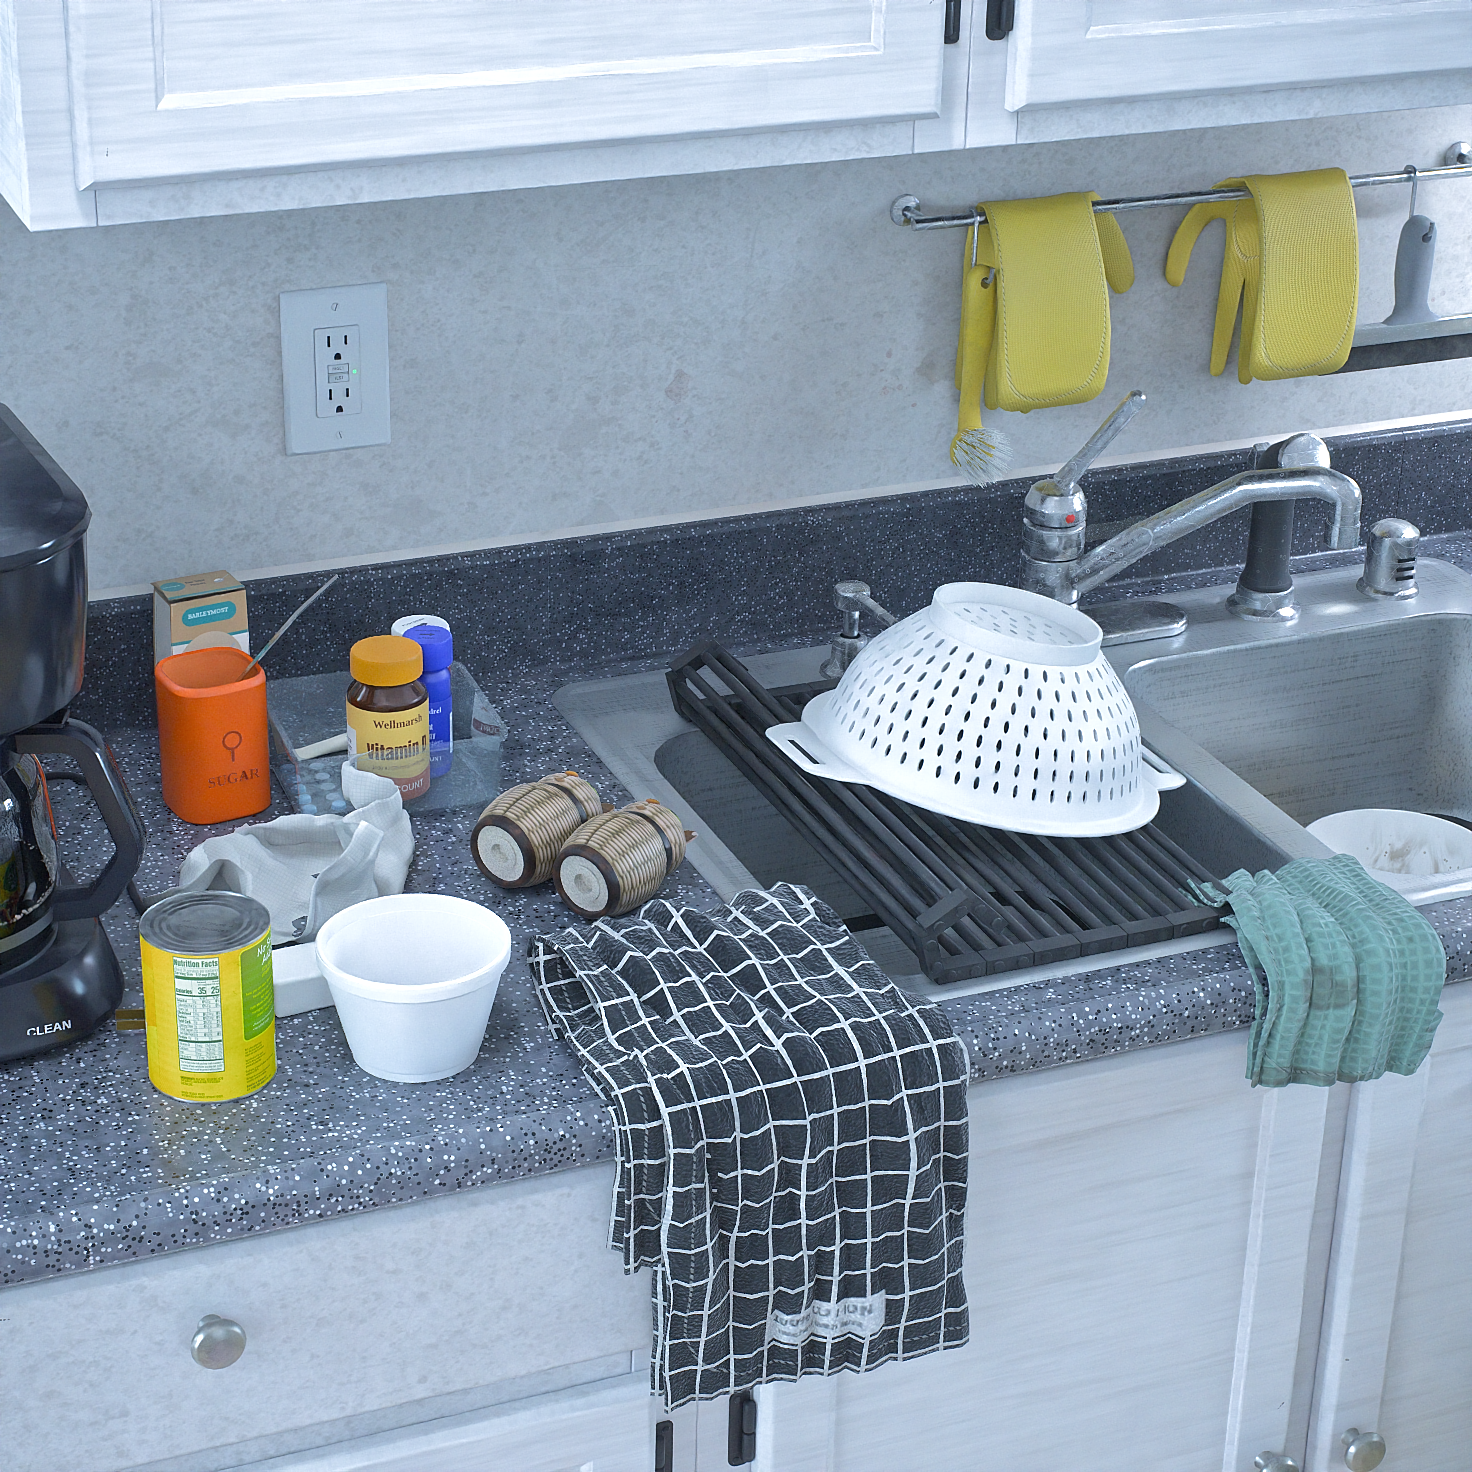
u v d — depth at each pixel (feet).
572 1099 6.044
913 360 8.025
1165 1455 7.136
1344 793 8.435
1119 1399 7.004
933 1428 6.813
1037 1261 6.734
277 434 7.417
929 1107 6.171
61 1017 6.122
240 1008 5.938
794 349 7.875
